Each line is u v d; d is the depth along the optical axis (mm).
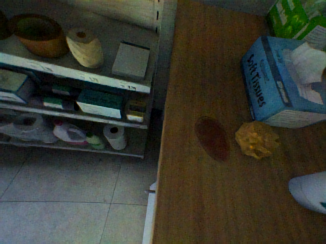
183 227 226
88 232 890
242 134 290
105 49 508
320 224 267
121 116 723
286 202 272
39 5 535
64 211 915
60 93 721
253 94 353
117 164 1074
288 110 286
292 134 345
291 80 310
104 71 466
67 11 551
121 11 562
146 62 495
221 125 324
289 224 257
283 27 450
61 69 449
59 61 451
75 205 934
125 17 577
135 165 1092
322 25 364
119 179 1033
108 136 790
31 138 866
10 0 518
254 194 268
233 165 286
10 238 844
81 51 402
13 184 940
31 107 698
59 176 988
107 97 677
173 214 230
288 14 445
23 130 761
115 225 921
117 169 1059
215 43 459
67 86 722
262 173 289
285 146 327
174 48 416
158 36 594
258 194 269
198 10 522
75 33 402
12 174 961
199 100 347
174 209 234
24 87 674
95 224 909
